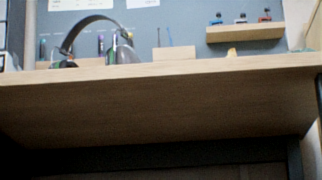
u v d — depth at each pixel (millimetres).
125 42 1760
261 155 1556
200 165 1567
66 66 1324
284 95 1239
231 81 1139
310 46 1648
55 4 1821
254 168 1621
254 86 1174
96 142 1554
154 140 1562
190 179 1622
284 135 1567
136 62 1257
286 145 1556
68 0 1822
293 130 1527
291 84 1172
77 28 1380
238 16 1764
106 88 1145
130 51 1261
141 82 1121
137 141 1564
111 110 1285
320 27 1510
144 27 1773
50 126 1385
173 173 1631
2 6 1665
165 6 1792
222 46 1734
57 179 1648
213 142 1577
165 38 1755
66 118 1328
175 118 1369
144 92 1178
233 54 1173
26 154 1602
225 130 1495
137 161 1574
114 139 1532
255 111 1344
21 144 1538
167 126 1433
